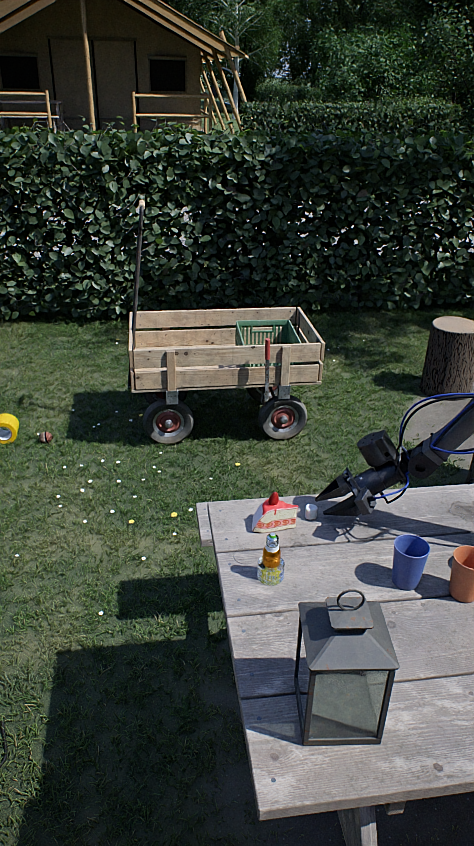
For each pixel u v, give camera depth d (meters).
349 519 1.565
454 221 4.815
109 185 4.298
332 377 4.059
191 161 4.322
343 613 0.971
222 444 3.308
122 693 1.965
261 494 2.920
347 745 1.036
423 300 5.207
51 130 4.511
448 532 1.529
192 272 4.730
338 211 4.685
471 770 1.003
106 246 4.511
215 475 3.040
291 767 1.002
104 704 1.937
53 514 2.770
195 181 4.452
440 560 1.438
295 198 4.608
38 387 3.839
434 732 1.060
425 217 5.005
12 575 2.421
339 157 4.884
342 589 1.351
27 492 2.906
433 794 0.988
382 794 0.969
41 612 2.264
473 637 1.243
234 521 1.549
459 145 4.573
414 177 4.591
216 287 4.791
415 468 1.451
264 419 3.277
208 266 4.715
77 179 4.276
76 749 1.810
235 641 1.223
